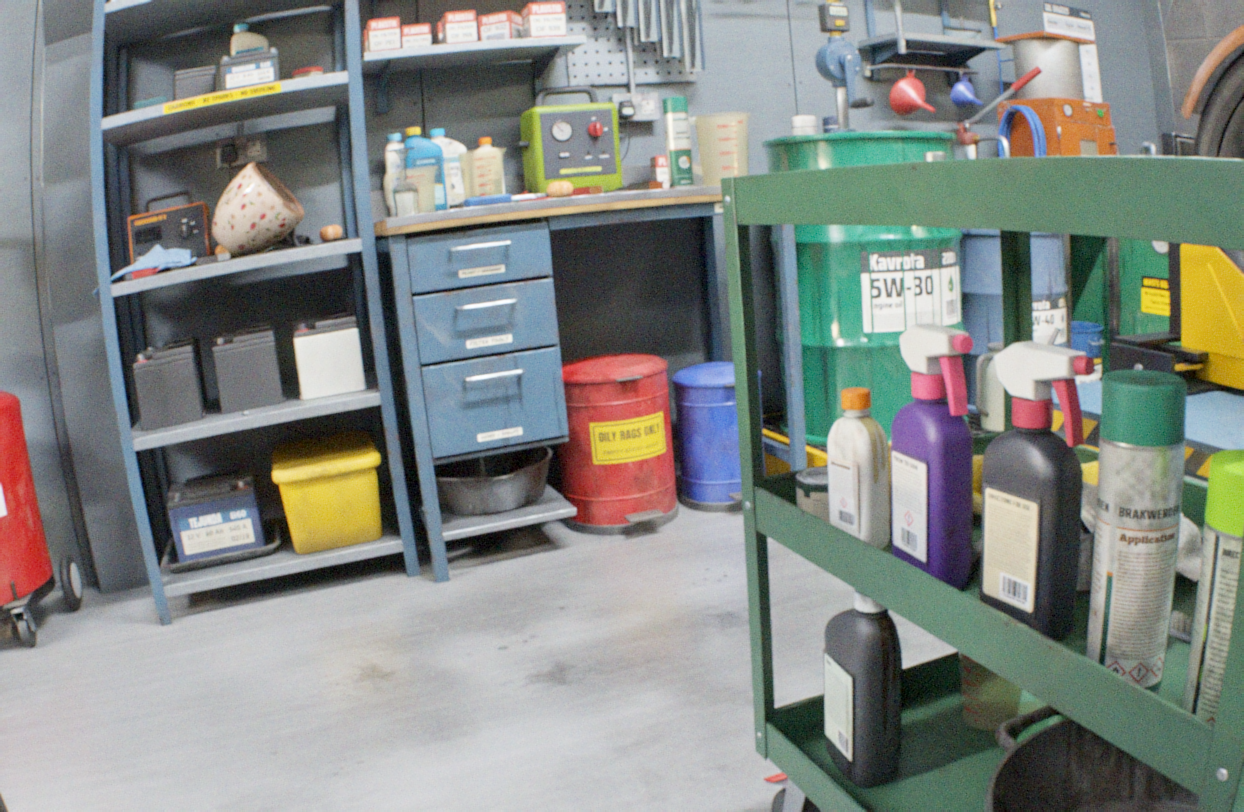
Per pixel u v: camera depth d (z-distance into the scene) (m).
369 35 2.305
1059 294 2.909
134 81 2.282
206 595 2.444
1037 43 2.984
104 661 2.051
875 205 0.783
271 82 2.106
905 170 0.734
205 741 1.692
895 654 1.068
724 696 1.773
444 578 2.428
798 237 2.691
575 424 2.620
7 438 2.053
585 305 2.983
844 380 2.732
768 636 1.194
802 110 3.094
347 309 2.507
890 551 1.017
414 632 2.144
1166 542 0.633
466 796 1.508
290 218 2.218
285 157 2.530
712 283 3.059
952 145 2.658
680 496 2.972
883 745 1.098
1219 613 0.566
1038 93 3.047
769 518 1.082
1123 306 3.284
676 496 2.975
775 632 2.014
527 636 2.088
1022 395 0.748
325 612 2.287
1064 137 2.981
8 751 1.616
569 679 1.883
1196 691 0.593
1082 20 3.445
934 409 0.869
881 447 0.987
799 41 3.029
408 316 2.242
